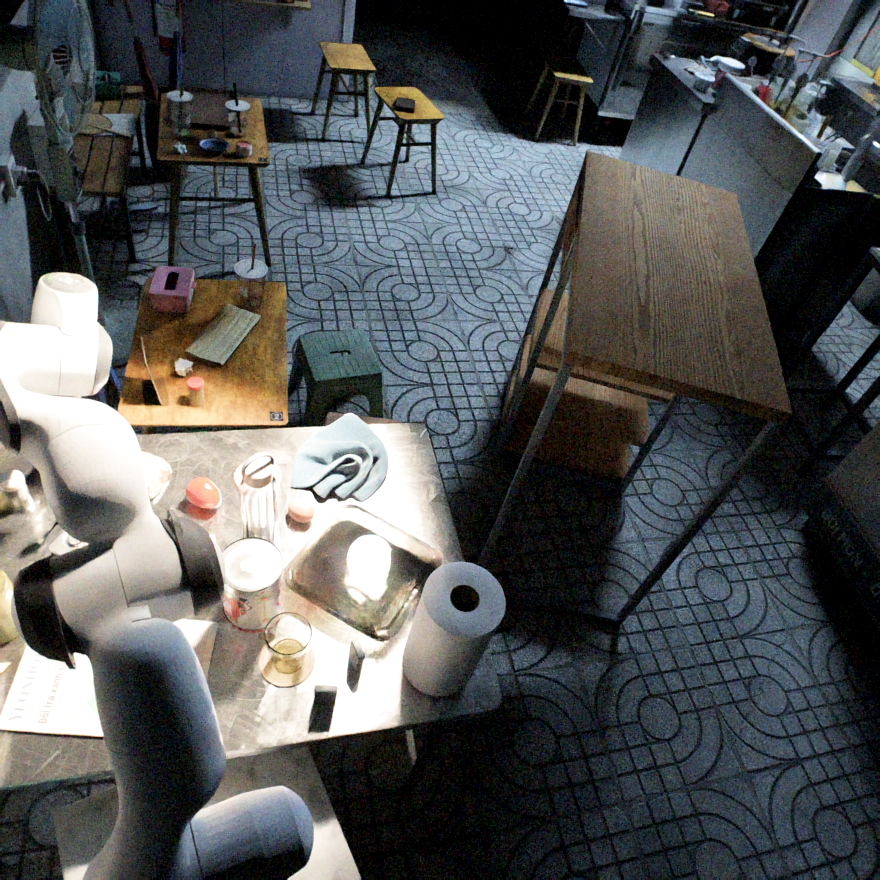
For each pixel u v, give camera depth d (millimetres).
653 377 1410
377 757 1738
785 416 1414
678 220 1899
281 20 3875
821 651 2201
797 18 4524
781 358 3297
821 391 2972
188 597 718
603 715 1925
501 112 4675
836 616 2309
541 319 2323
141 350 1851
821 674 2142
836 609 2329
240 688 1071
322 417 2323
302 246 3169
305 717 1061
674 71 3314
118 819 682
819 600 2342
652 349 1461
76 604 660
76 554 691
